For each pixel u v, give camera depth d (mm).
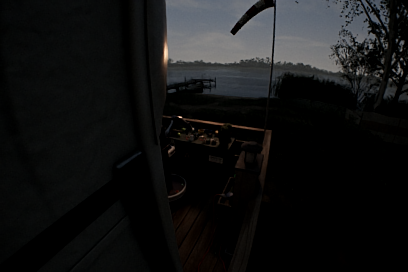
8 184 57
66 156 91
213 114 7753
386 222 1227
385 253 1067
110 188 128
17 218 60
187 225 1919
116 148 131
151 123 152
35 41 61
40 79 69
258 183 1332
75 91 91
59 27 72
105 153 121
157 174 172
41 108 73
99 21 95
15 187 61
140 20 116
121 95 128
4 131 55
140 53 125
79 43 86
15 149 61
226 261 1492
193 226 1908
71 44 82
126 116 137
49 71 73
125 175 134
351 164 2425
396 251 931
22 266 56
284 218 2489
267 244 1908
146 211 164
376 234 1331
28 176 68
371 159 1801
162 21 139
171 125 2063
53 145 82
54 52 73
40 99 71
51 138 81
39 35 63
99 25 96
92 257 108
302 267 1635
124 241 147
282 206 2750
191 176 2643
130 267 156
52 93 78
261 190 1253
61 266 83
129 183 139
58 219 85
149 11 118
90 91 102
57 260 81
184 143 2454
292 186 3232
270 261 1805
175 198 2098
